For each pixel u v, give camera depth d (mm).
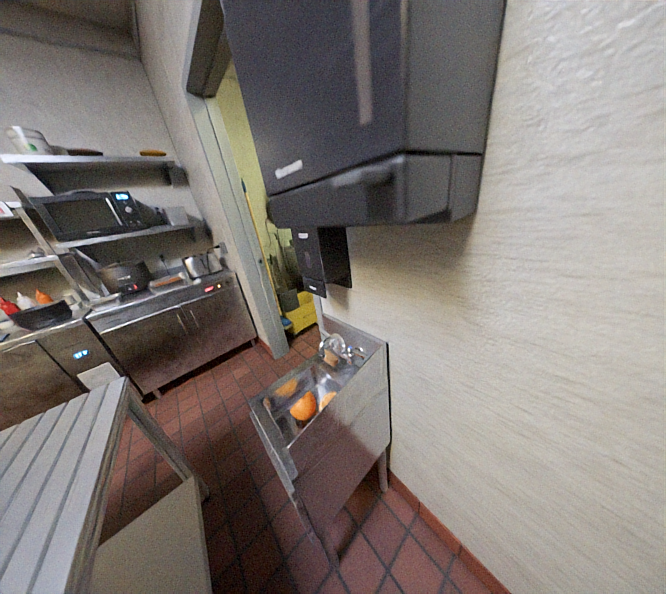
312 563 820
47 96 1450
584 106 233
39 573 334
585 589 446
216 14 770
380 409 702
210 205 1723
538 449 413
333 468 584
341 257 605
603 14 206
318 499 568
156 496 1113
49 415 640
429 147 204
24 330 1286
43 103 1446
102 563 755
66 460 494
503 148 295
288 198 350
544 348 344
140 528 829
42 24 1378
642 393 280
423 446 701
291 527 923
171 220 1766
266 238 2719
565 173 261
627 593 385
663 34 189
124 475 1239
